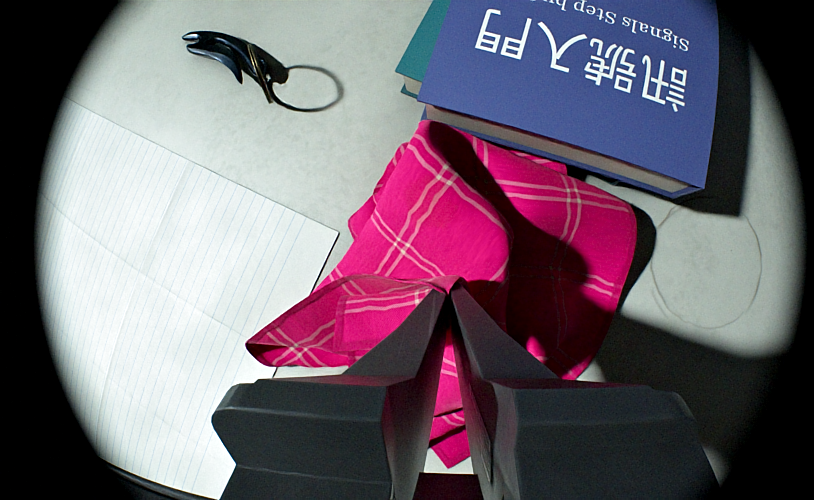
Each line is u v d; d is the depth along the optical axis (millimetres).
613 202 152
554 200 142
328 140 183
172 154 190
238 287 180
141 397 180
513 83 135
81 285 189
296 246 179
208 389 177
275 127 186
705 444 155
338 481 53
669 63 131
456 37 138
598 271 161
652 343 162
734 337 159
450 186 129
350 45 187
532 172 145
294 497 51
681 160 127
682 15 132
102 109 199
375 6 188
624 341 164
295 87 187
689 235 165
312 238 179
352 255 169
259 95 189
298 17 191
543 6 137
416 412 74
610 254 155
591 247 155
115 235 189
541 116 133
